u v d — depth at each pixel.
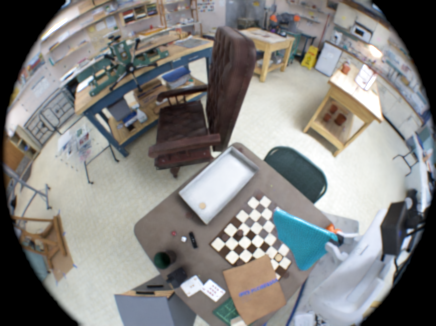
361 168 1.473
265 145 1.682
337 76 1.125
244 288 0.444
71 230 1.088
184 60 1.335
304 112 2.013
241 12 3.465
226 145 1.079
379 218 0.124
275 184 0.686
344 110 1.685
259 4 2.985
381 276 0.055
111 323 0.581
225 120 0.842
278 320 0.719
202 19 2.995
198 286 0.455
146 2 1.769
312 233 0.200
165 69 1.278
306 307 0.441
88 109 0.927
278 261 0.498
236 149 0.798
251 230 0.576
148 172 1.517
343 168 1.488
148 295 0.451
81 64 1.585
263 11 3.114
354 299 0.060
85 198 1.323
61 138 1.007
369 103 0.912
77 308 0.530
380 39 1.152
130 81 1.097
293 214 0.604
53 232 1.009
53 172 1.499
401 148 1.656
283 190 0.668
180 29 1.417
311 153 1.614
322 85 2.542
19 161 1.287
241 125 1.852
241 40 0.514
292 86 2.411
